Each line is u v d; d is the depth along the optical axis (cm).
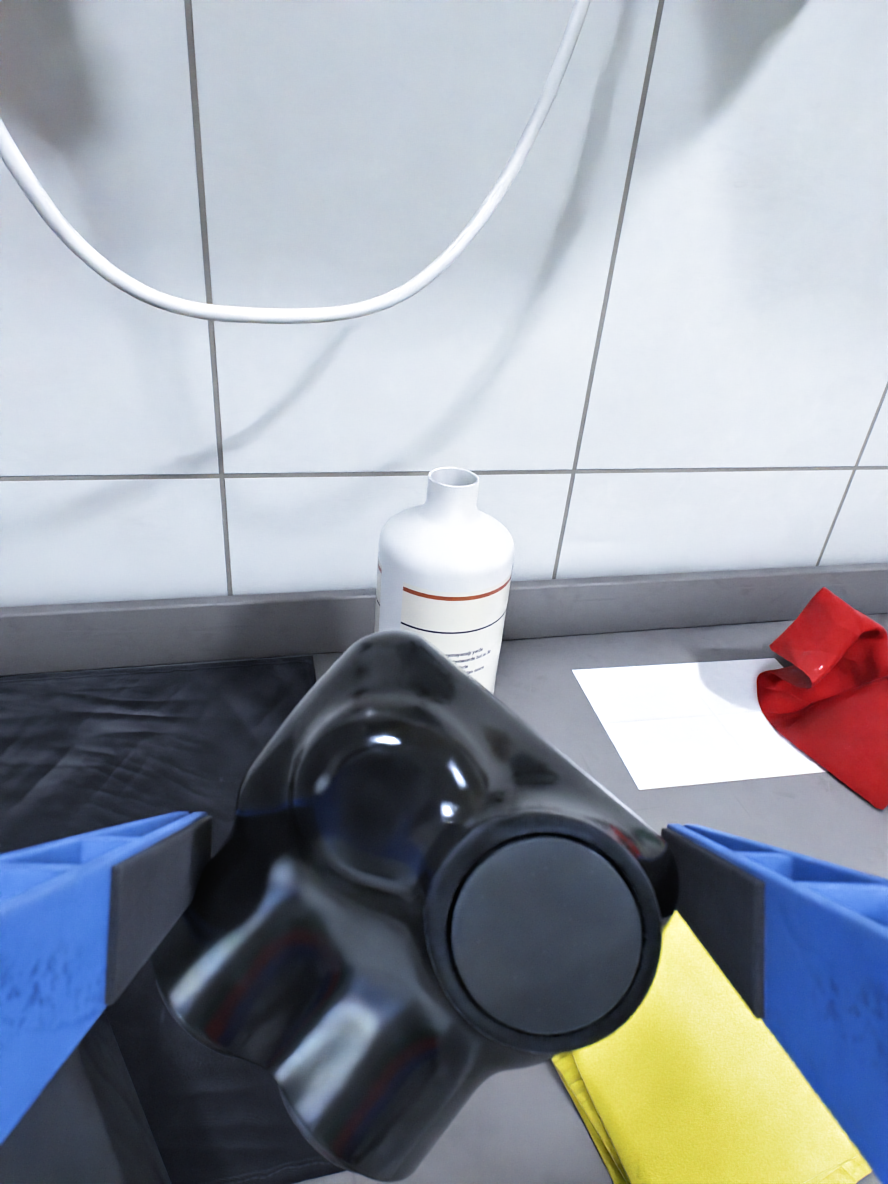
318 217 43.2
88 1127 22.8
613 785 48.4
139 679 53.1
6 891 7.3
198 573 53.1
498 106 42.5
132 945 8.1
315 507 52.6
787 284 52.3
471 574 40.5
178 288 43.4
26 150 38.5
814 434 59.5
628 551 61.2
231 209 42.0
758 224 49.6
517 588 58.8
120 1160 22.7
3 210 39.5
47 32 36.3
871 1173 30.9
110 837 9.0
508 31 40.7
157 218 41.4
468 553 40.6
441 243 45.5
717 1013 35.2
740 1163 30.3
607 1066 32.8
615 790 48.0
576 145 44.5
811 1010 6.8
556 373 51.7
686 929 37.3
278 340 46.2
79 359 44.1
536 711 54.0
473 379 50.5
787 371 55.9
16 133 38.0
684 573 63.2
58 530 49.1
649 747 51.8
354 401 49.3
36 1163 22.2
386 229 44.4
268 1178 28.8
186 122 39.4
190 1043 32.7
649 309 50.9
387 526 42.9
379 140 42.0
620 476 57.3
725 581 63.6
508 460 54.3
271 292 44.7
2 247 40.4
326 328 46.5
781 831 46.3
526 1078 32.8
